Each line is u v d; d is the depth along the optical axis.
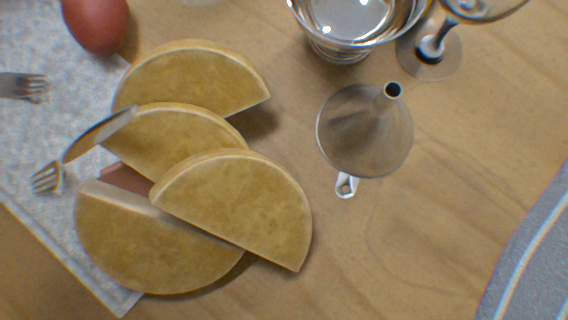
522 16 0.403
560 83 0.388
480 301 0.346
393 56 0.394
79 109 0.379
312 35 0.323
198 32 0.400
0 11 0.400
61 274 0.353
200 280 0.327
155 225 0.305
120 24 0.360
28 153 0.371
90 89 0.383
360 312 0.346
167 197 0.274
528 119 0.381
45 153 0.371
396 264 0.354
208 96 0.316
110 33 0.353
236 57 0.309
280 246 0.317
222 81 0.312
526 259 0.350
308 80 0.389
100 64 0.389
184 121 0.290
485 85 0.388
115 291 0.346
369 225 0.361
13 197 0.362
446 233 0.359
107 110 0.379
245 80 0.315
